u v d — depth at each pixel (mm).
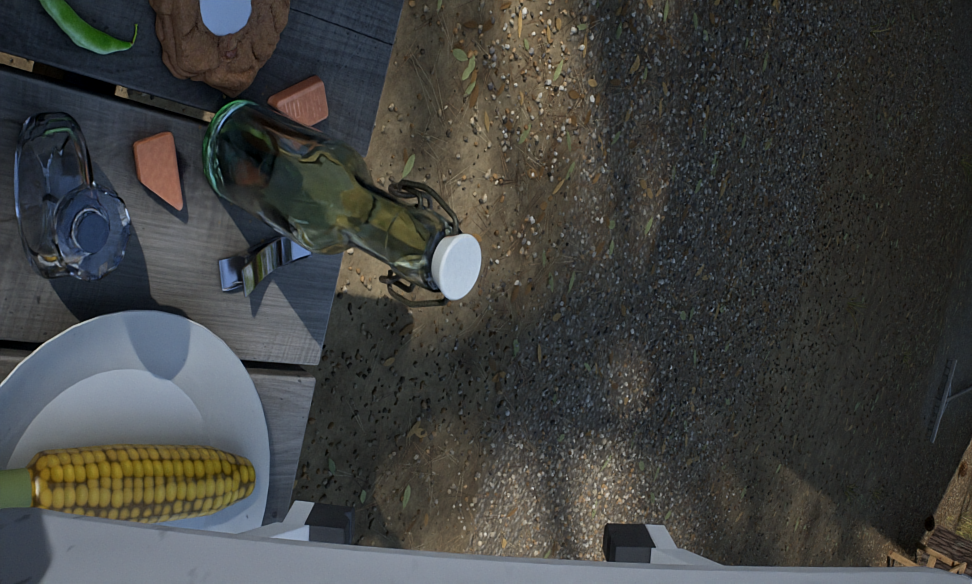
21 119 473
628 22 2112
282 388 670
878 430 4897
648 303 2519
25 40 464
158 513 556
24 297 500
